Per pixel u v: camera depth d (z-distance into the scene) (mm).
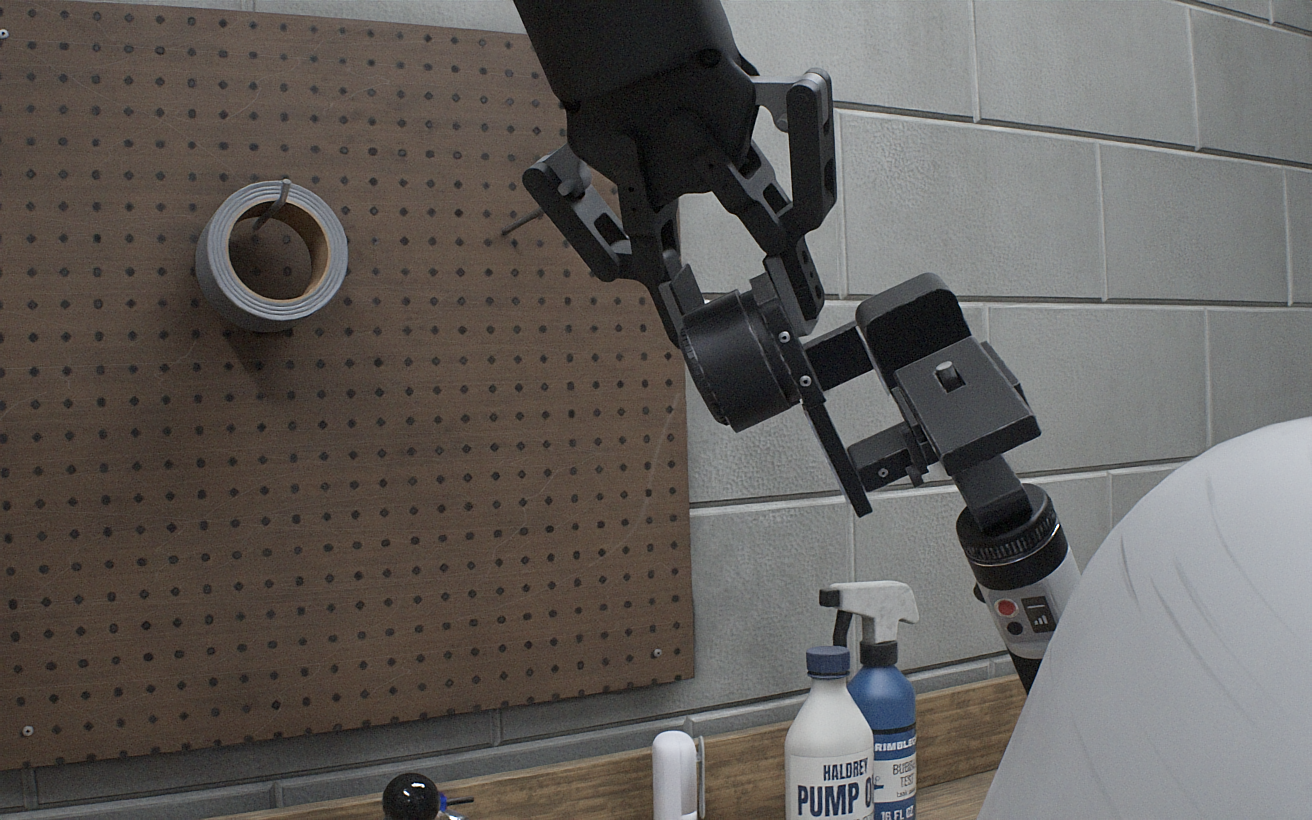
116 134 1014
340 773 1134
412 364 1135
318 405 1095
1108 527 1595
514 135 1179
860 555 1400
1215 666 172
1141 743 186
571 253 1207
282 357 1080
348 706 1107
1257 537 172
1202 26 1690
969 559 580
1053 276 1540
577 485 1211
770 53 1343
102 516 1011
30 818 1005
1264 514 173
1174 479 199
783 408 529
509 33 1176
